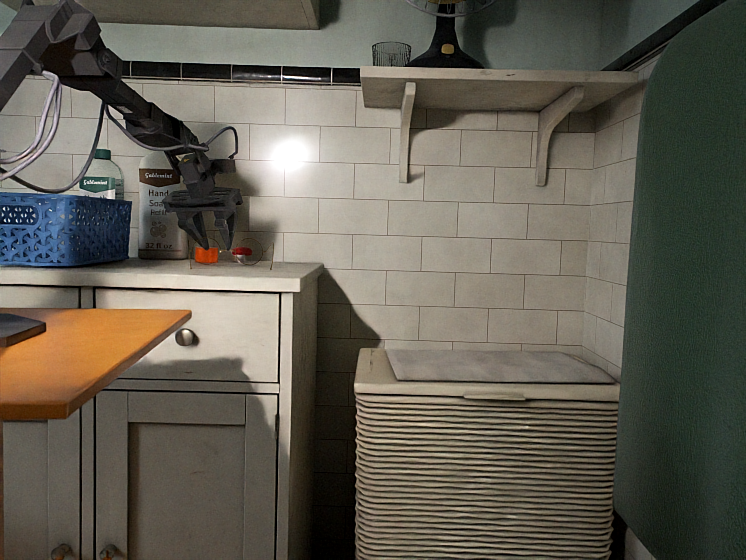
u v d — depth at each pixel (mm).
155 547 1018
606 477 1072
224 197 1118
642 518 771
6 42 703
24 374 465
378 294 1403
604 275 1282
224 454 1004
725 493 592
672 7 1025
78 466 1001
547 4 1346
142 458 1006
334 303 1406
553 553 1083
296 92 1367
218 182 1385
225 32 1357
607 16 1319
